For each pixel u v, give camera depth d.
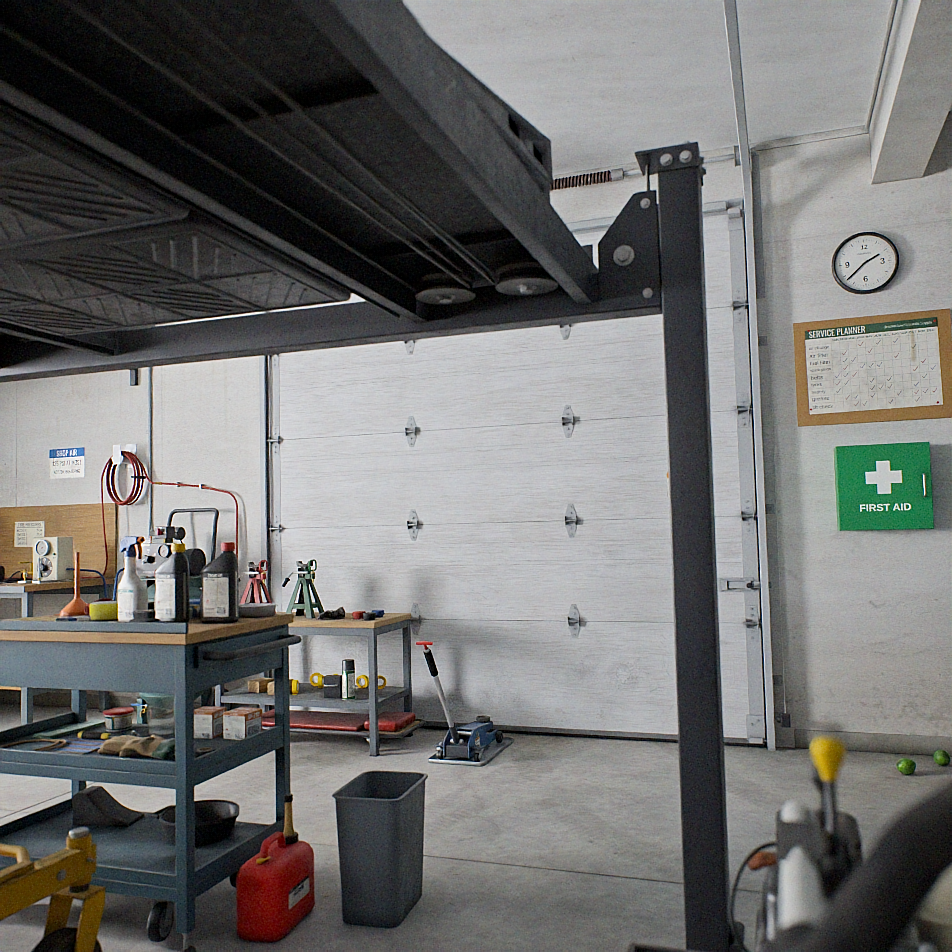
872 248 4.232
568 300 2.193
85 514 5.750
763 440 4.381
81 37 1.154
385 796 2.709
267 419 5.298
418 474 4.937
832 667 4.229
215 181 1.500
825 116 4.179
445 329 2.305
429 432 4.926
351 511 5.067
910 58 3.103
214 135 1.446
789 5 3.273
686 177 2.090
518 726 4.678
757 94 3.948
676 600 2.053
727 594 4.355
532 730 4.651
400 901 2.449
